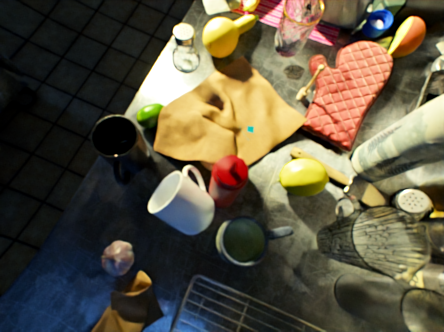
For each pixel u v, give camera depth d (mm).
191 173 543
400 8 667
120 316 449
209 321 447
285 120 582
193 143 514
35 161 1413
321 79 604
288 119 581
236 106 594
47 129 1469
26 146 1433
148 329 456
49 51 1615
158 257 491
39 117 1489
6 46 1594
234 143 475
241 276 492
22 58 1582
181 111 536
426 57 668
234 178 362
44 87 1541
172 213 420
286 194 544
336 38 669
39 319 452
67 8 1708
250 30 661
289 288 492
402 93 636
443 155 406
